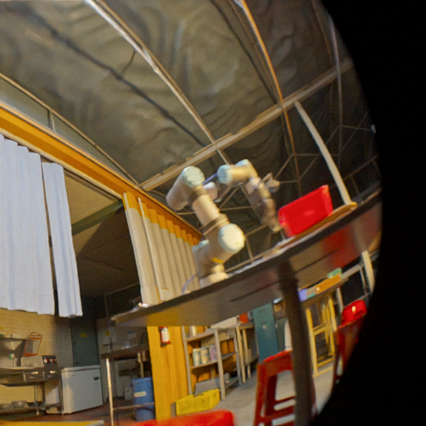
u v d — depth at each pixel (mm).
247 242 5239
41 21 2324
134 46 2102
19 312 6038
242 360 3322
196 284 4309
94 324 7314
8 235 2406
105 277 6430
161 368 2732
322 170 3795
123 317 837
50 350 6103
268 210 896
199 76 2568
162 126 3122
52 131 3004
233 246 858
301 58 2049
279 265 566
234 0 1928
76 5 2224
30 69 2807
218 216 919
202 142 3262
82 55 2613
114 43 2518
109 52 2581
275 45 2081
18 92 3015
